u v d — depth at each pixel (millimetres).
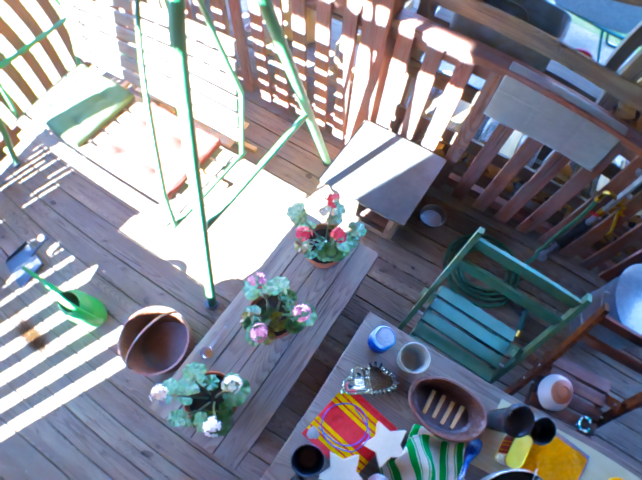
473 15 1421
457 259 1352
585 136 1420
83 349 1861
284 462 1060
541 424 1085
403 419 1115
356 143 1967
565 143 1506
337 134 2327
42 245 2073
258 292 1269
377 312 1982
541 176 1728
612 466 1054
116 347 1874
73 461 1635
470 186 2053
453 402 1119
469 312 1553
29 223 2124
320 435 1091
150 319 1847
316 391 1826
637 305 1546
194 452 1697
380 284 2043
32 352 1834
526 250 2146
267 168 2314
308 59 2340
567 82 1586
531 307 1308
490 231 2187
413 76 1832
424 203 2248
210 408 1206
